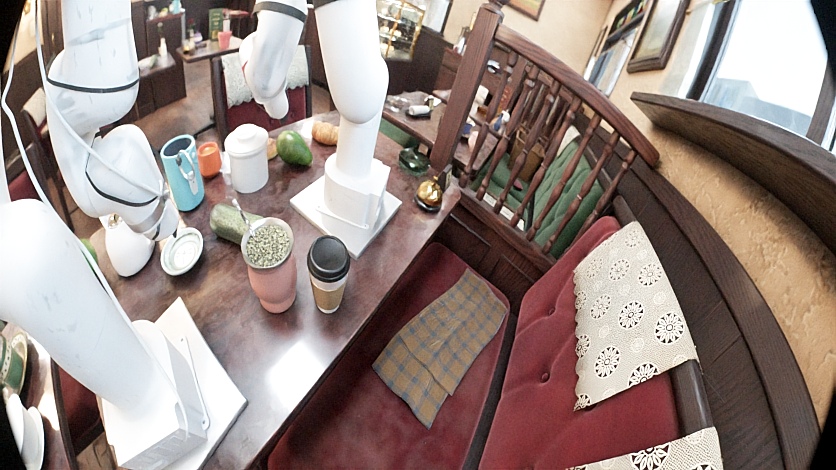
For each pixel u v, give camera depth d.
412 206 0.626
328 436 0.406
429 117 1.142
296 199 0.480
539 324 0.588
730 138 0.136
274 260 0.274
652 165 0.448
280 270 0.285
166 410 0.121
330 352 0.330
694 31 0.249
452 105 0.719
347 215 0.480
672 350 0.183
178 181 0.307
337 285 0.317
